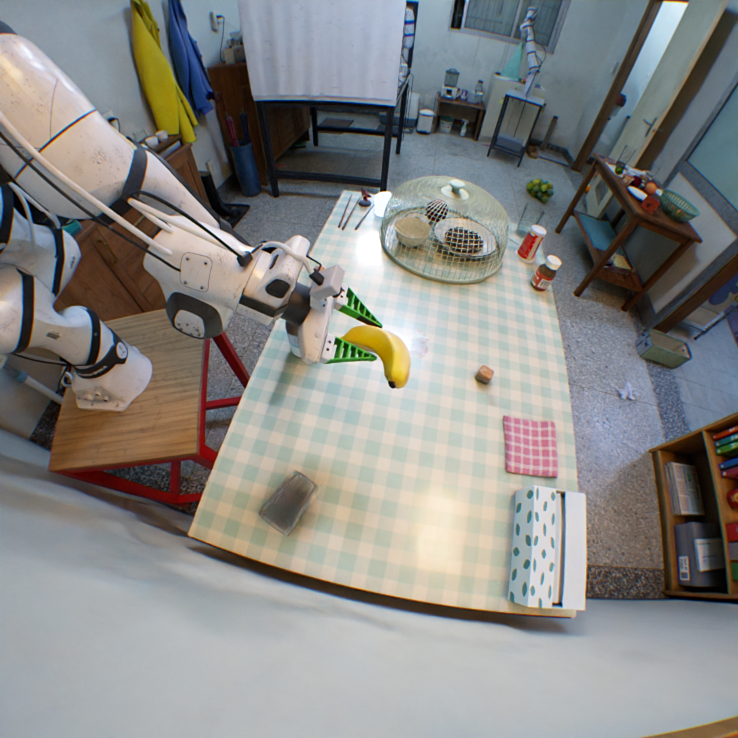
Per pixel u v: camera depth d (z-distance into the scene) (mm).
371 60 1375
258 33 1288
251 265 330
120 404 625
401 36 1238
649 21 1522
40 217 924
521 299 808
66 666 94
